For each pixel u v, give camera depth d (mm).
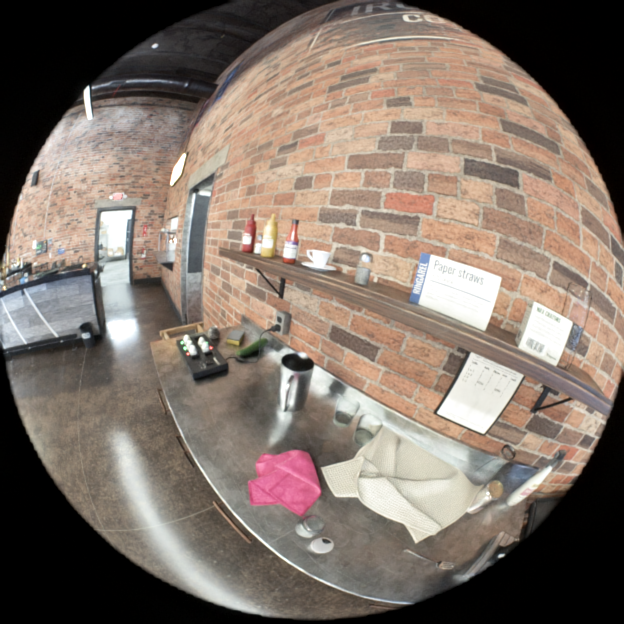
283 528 238
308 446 508
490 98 171
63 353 950
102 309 1871
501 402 362
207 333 1021
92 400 838
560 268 218
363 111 520
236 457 415
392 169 524
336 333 768
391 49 277
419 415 565
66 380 731
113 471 448
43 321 669
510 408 341
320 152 692
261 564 320
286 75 725
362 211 626
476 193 370
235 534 500
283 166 845
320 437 549
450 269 362
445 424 498
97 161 1602
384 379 650
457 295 357
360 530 240
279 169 866
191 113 2923
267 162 924
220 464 377
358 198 627
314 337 846
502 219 335
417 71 294
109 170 2073
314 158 718
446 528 179
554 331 172
